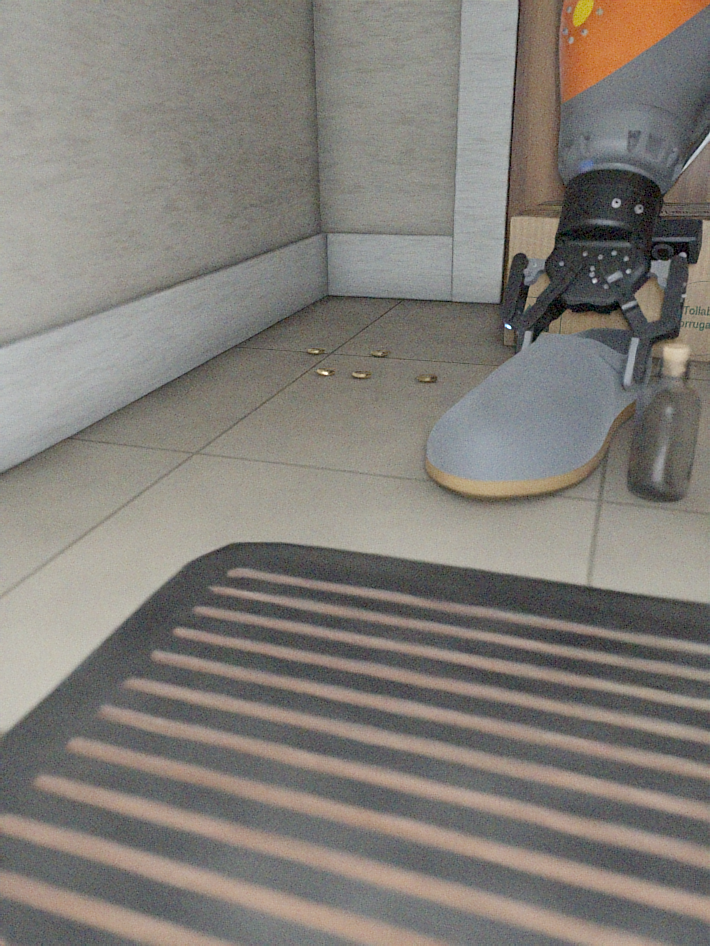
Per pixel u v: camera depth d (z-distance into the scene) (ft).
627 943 0.808
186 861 0.907
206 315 2.815
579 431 1.796
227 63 2.841
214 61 2.757
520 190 3.451
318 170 3.733
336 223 3.808
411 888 0.868
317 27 3.504
